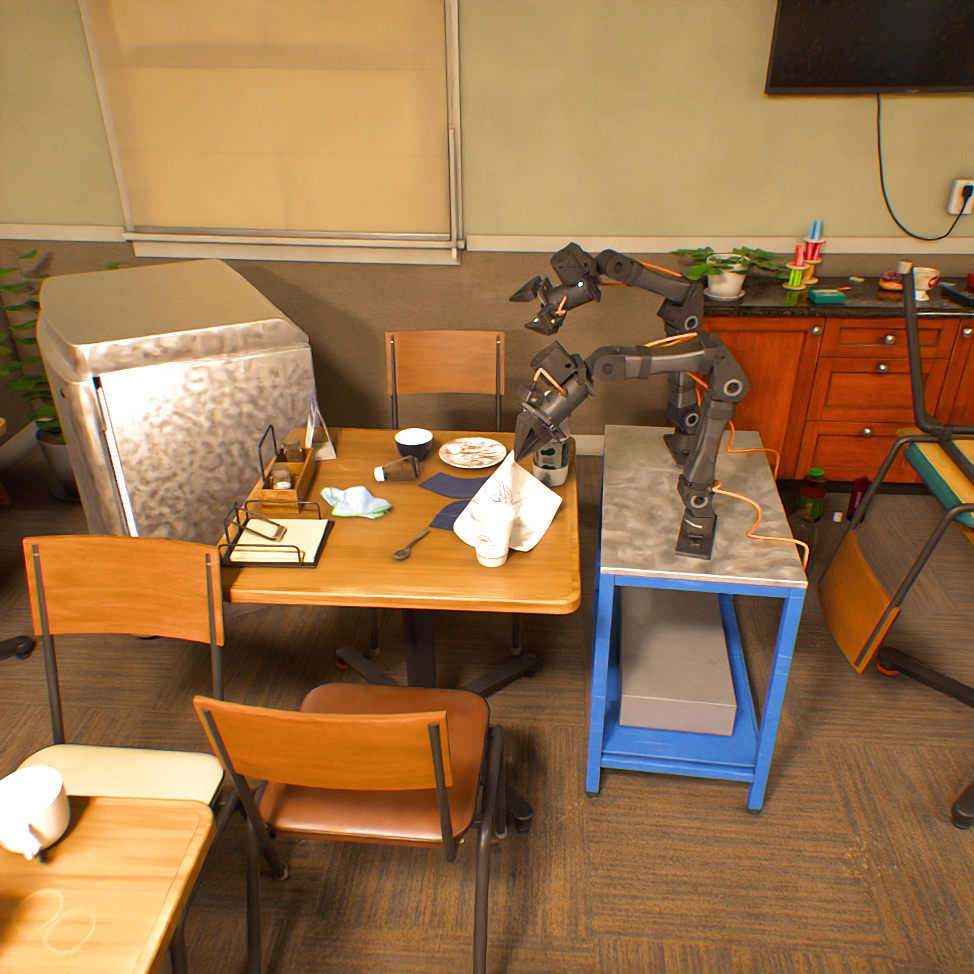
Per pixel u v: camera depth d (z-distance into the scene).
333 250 3.503
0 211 3.538
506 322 3.611
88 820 1.239
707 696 2.170
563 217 3.393
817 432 3.352
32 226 3.552
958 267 3.392
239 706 1.275
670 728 2.204
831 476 3.438
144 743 2.384
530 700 2.515
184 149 3.334
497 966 1.836
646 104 3.184
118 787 1.642
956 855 2.074
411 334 2.731
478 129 3.262
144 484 2.497
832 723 2.443
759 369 3.251
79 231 3.548
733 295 3.179
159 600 1.699
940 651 2.712
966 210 3.252
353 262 3.521
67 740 2.397
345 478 2.113
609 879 2.013
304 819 1.593
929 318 3.114
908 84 3.026
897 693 2.549
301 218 3.428
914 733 2.412
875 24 2.948
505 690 2.551
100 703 2.520
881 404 3.288
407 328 3.654
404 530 1.903
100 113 3.331
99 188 3.466
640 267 2.007
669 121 3.207
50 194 3.491
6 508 3.479
